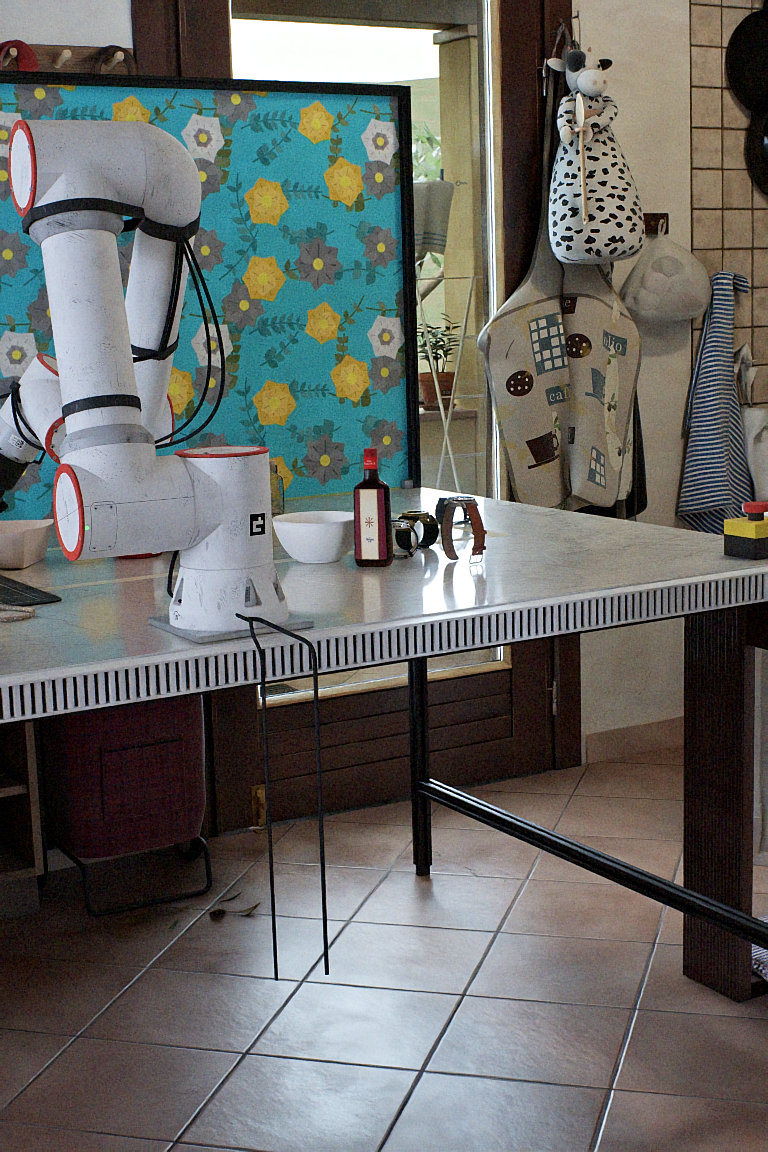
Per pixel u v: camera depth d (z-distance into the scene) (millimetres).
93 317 1991
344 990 3031
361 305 3402
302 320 3338
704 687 2912
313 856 3761
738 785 2863
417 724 3553
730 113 4381
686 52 4295
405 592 2299
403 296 3448
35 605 2286
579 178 3956
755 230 4473
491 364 4105
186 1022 2914
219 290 3237
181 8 3595
